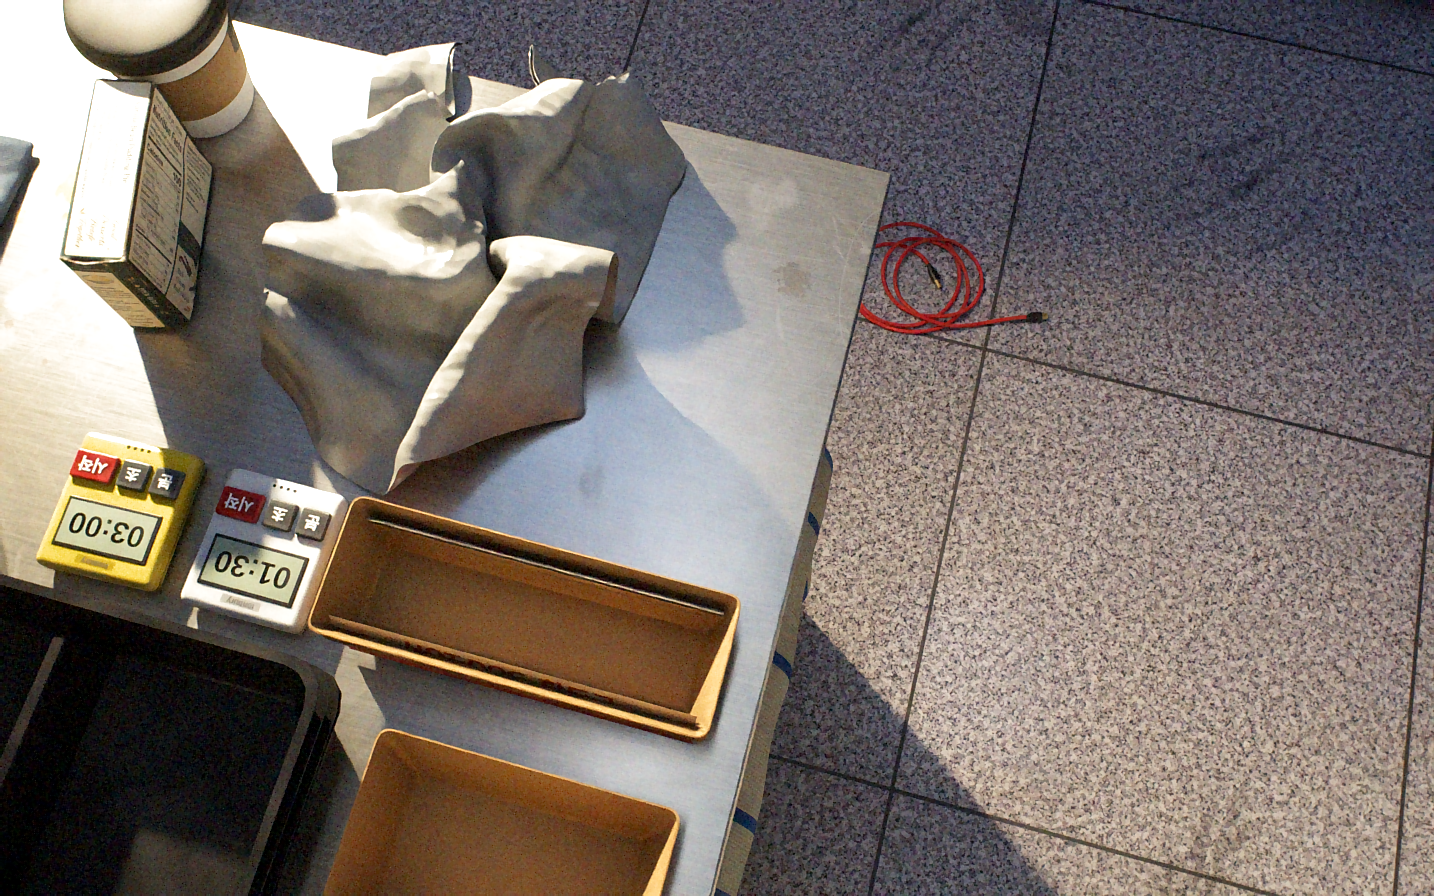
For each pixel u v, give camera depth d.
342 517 0.656
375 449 0.673
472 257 0.653
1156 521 1.590
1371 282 1.694
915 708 1.518
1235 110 1.782
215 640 0.565
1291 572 1.568
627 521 0.666
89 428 0.685
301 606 0.636
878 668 1.534
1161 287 1.695
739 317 0.703
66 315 0.707
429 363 0.691
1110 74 1.803
